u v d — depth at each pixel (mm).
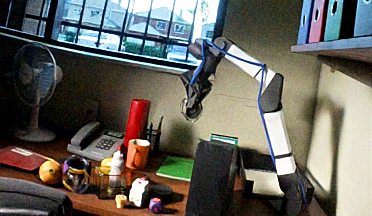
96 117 1381
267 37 1480
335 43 546
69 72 1401
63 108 1383
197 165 858
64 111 1382
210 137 1340
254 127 1436
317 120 1402
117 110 1401
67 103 1387
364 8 448
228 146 853
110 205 806
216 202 836
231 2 1483
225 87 1444
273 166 1403
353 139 1020
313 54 812
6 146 990
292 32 1490
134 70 1423
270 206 1014
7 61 1380
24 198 514
